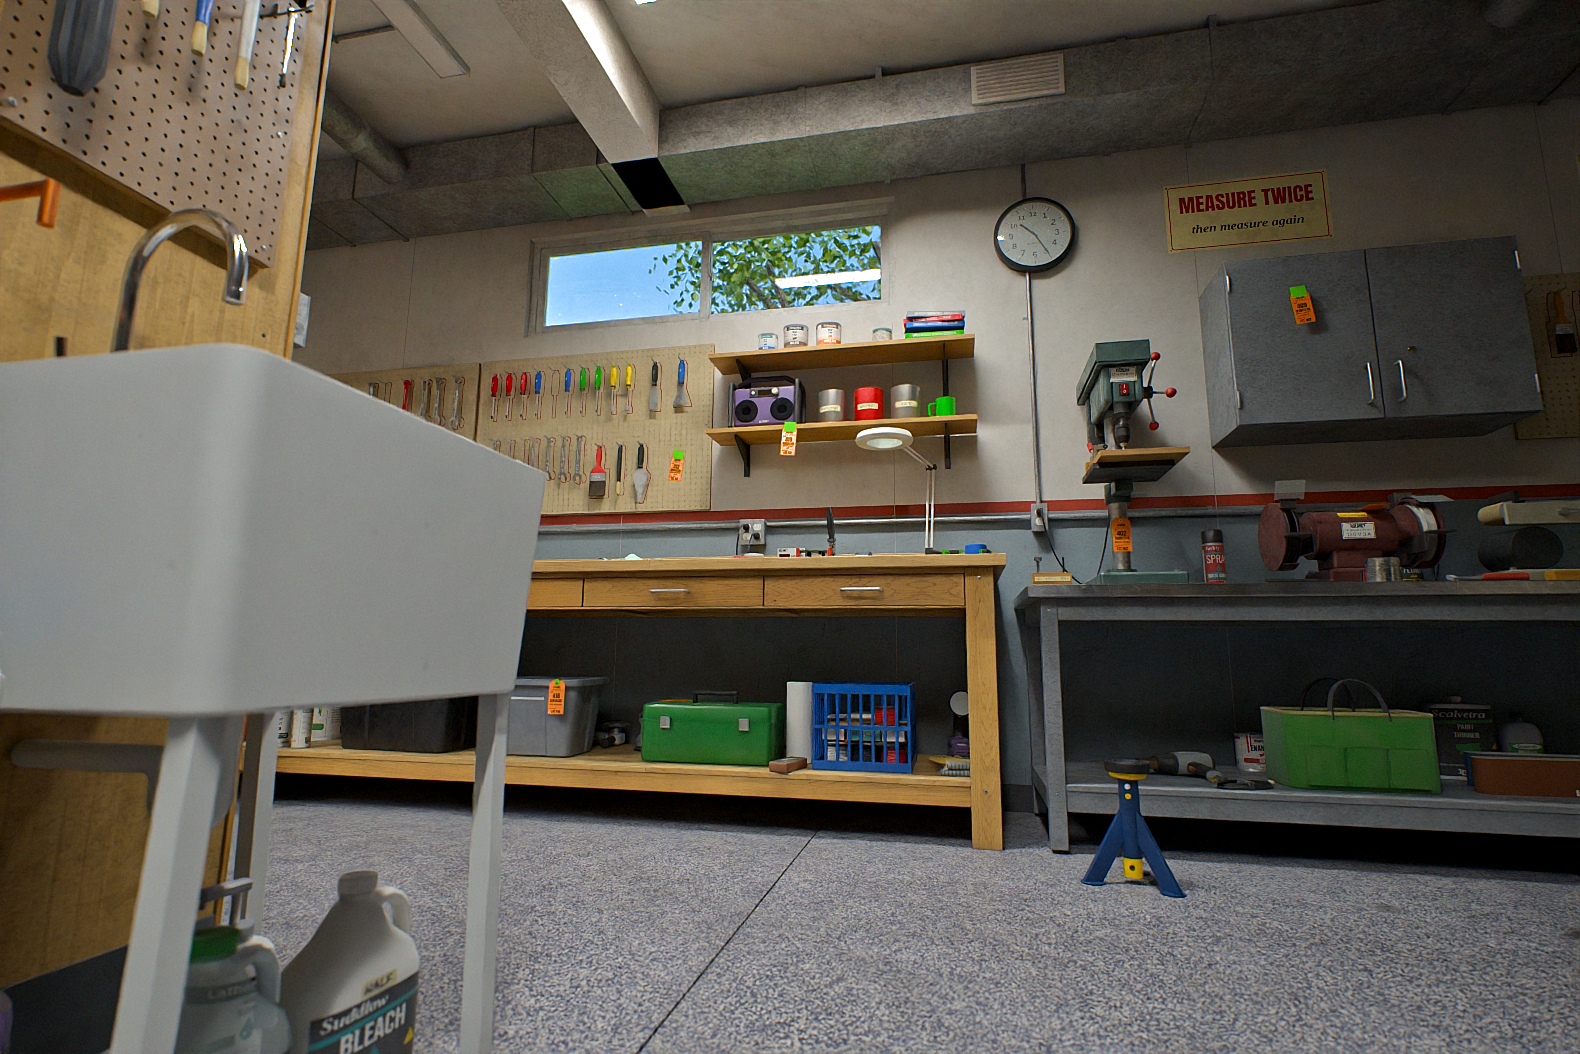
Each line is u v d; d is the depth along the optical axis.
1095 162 3.239
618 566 2.680
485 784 1.114
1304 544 2.419
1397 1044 1.169
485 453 1.059
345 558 0.825
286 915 1.688
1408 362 2.582
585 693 2.873
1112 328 3.108
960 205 3.336
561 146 3.329
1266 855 2.282
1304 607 2.240
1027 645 2.906
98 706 0.692
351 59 3.044
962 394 3.195
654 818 2.709
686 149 3.190
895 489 3.189
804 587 2.568
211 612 0.690
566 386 3.536
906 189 3.403
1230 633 2.830
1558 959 1.508
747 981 1.371
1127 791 2.008
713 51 2.986
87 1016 1.093
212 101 1.294
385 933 0.992
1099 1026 1.217
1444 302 2.589
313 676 0.789
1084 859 2.217
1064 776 2.300
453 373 3.726
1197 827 2.649
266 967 0.847
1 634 0.725
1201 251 3.083
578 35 2.588
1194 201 3.119
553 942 1.546
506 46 2.971
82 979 1.088
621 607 2.697
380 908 1.002
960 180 3.356
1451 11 2.625
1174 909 1.785
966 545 2.974
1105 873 1.988
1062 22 2.833
